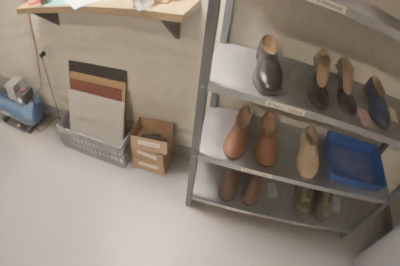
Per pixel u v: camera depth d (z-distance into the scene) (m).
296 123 1.183
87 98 1.357
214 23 0.616
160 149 1.308
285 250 1.183
